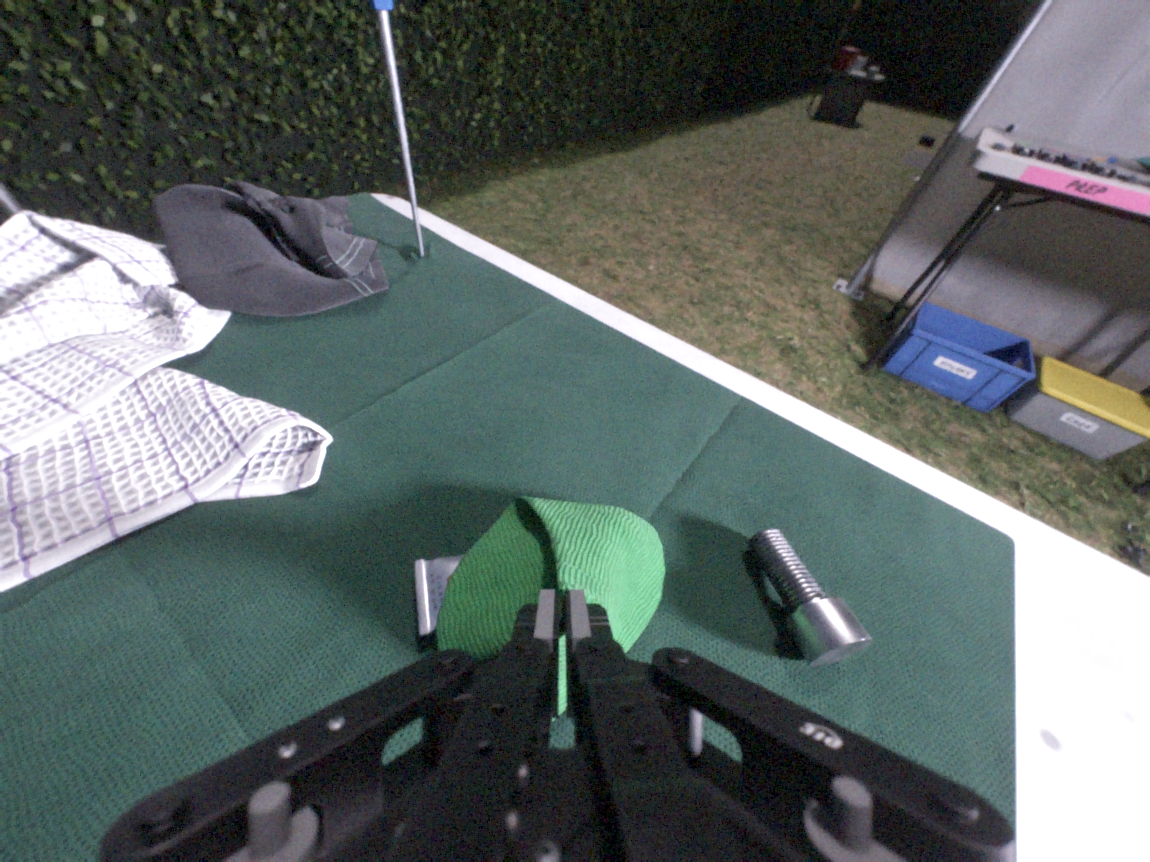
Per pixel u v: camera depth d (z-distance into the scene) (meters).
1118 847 0.170
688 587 0.222
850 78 5.026
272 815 0.059
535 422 0.288
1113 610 0.243
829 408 1.507
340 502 0.231
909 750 0.184
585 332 0.366
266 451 0.244
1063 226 1.627
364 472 0.246
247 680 0.173
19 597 0.184
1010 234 1.725
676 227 2.458
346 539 0.218
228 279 0.311
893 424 1.488
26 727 0.156
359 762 0.073
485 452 0.266
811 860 0.061
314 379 0.291
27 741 0.153
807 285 2.147
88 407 0.242
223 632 0.183
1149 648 0.230
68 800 0.145
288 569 0.205
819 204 2.998
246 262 0.324
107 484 0.217
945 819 0.056
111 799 0.146
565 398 0.307
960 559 0.253
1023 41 1.438
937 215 1.827
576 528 0.197
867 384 1.632
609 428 0.292
